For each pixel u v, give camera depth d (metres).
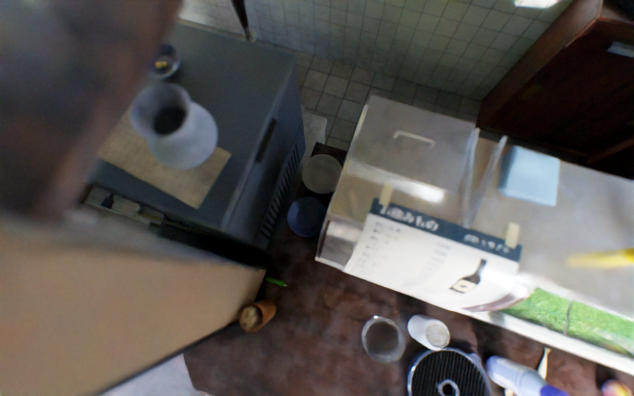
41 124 0.186
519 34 1.475
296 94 0.698
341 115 1.998
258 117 0.575
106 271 0.220
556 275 0.539
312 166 0.876
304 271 0.834
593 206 0.565
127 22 0.202
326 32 1.887
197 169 0.552
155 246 0.338
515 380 0.641
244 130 0.569
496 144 0.603
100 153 0.200
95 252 0.204
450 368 0.761
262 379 0.774
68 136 0.183
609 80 1.285
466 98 1.988
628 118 1.454
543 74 1.367
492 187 0.582
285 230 0.864
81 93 0.190
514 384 0.643
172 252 0.341
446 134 0.572
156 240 0.435
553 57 1.267
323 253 0.722
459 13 1.481
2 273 0.149
